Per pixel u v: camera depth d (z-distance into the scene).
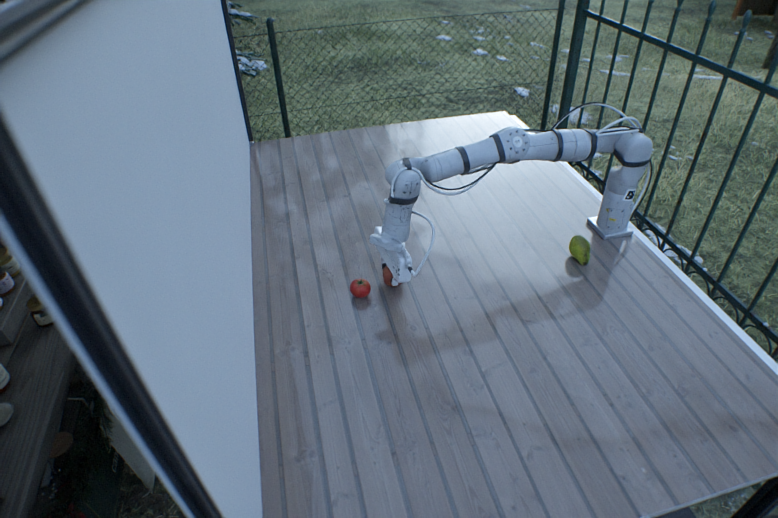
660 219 3.027
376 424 1.083
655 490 0.939
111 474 1.406
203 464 0.602
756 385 1.119
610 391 1.127
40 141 0.331
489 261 1.510
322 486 0.974
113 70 0.507
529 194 1.802
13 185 0.263
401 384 1.166
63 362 1.242
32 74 0.332
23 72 0.320
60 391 1.182
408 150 2.099
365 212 1.739
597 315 1.318
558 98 4.355
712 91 4.933
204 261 0.832
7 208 0.270
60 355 1.261
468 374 1.182
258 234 1.656
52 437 1.175
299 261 1.537
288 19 7.370
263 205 1.796
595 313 1.324
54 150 0.351
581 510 0.917
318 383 1.174
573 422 1.068
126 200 0.492
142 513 1.706
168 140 0.708
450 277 1.458
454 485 0.968
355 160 2.043
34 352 1.271
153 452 0.436
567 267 1.477
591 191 1.815
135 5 0.627
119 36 0.542
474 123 2.300
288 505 0.944
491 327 1.299
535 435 1.048
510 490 0.955
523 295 1.389
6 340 1.282
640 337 1.251
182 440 0.538
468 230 1.638
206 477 0.604
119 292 0.435
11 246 0.284
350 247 1.585
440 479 0.979
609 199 1.526
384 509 0.934
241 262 1.301
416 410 1.108
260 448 1.042
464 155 1.253
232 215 1.275
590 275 1.446
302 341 1.280
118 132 0.497
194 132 0.921
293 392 1.155
